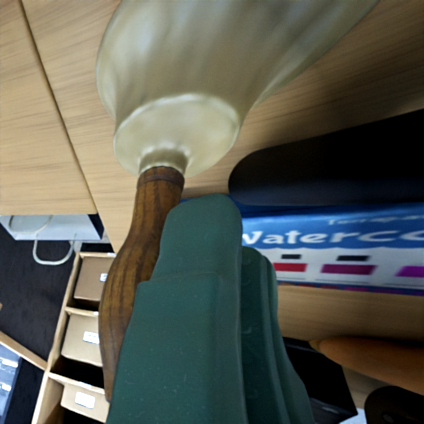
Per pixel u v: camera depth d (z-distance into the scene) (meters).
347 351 0.336
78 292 1.999
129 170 0.154
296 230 0.204
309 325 0.352
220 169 0.207
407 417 0.405
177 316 0.071
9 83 0.197
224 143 0.129
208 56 0.123
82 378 2.115
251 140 0.187
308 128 0.178
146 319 0.075
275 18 0.126
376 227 0.194
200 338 0.064
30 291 1.583
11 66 0.187
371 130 0.144
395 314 0.302
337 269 0.228
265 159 0.172
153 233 0.112
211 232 0.086
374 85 0.164
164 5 0.135
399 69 0.160
